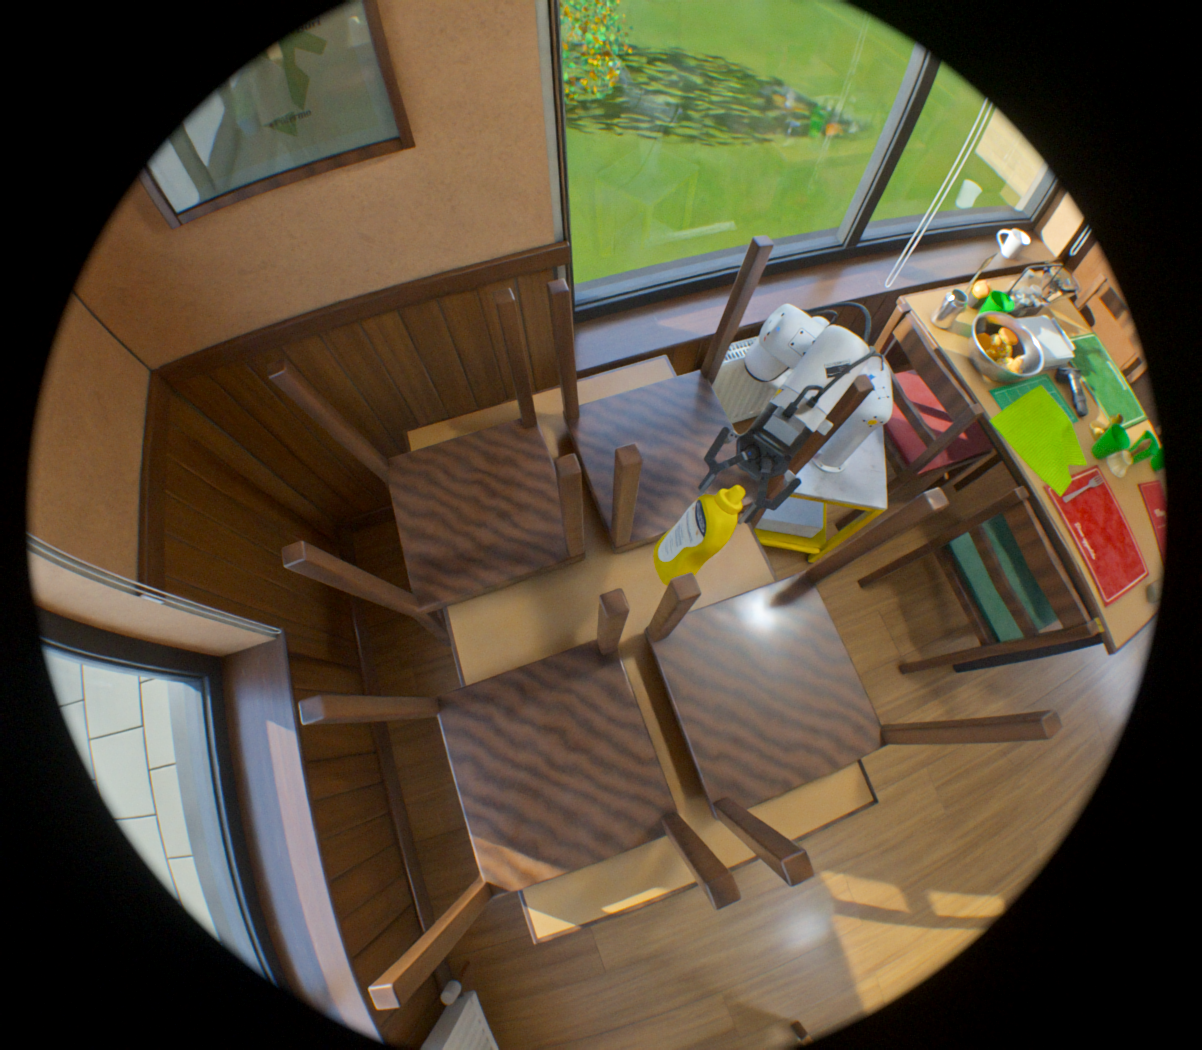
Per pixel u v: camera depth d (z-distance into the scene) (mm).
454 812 1580
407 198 895
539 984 1377
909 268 1708
